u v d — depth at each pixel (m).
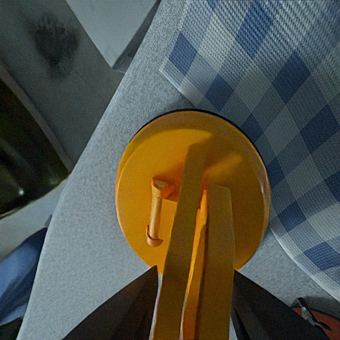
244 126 0.123
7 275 1.022
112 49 0.268
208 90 0.120
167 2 0.113
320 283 0.147
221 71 0.116
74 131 1.113
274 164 0.127
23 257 1.002
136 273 0.179
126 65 0.305
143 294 0.079
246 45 0.110
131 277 0.182
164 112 0.130
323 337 0.056
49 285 0.201
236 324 0.078
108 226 0.168
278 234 0.141
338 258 0.140
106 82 0.997
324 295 0.151
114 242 0.173
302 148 0.122
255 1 0.106
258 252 0.150
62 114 1.094
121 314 0.063
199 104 0.123
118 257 0.177
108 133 0.142
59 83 1.043
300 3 0.105
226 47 0.112
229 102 0.120
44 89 1.068
